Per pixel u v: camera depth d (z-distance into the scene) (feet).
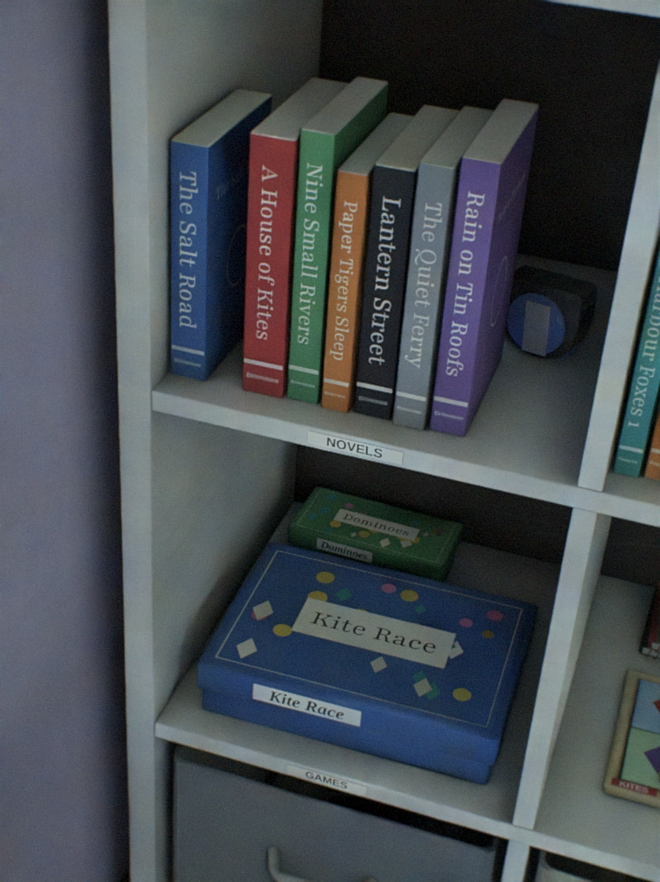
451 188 3.051
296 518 4.746
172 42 3.132
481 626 4.262
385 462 3.359
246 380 3.484
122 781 4.526
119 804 4.549
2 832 3.669
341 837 4.145
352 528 4.715
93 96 3.231
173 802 4.339
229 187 3.381
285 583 4.383
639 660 4.474
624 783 3.951
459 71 4.107
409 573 4.619
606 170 4.117
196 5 3.218
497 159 3.007
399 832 4.054
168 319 3.486
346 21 4.140
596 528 3.415
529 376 3.663
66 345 3.386
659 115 2.733
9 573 3.360
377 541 4.660
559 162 4.150
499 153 3.039
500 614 4.318
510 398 3.557
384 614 4.282
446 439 3.367
